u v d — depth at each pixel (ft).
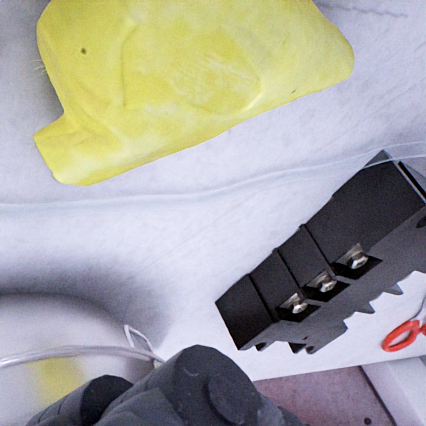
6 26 0.393
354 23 0.492
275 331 0.843
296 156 0.636
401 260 0.755
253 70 0.374
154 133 0.396
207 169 0.605
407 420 1.674
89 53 0.339
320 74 0.423
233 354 1.174
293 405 2.162
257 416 0.179
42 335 0.608
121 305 0.818
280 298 0.808
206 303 0.907
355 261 0.731
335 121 0.603
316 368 1.494
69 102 0.398
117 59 0.341
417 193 0.640
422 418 1.631
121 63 0.344
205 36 0.340
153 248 0.710
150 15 0.323
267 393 2.296
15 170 0.516
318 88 0.438
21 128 0.476
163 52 0.343
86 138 0.420
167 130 0.397
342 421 1.945
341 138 0.634
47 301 0.663
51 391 0.554
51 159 0.433
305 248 0.773
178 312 0.903
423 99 0.619
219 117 0.399
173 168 0.586
